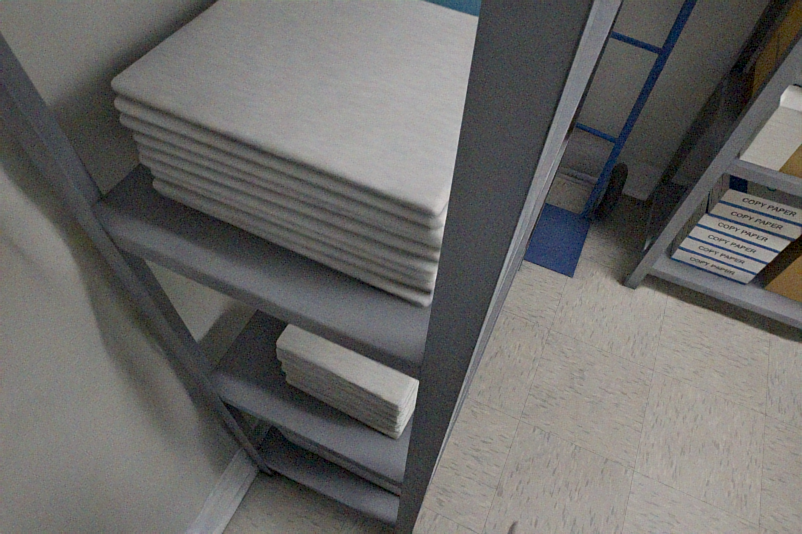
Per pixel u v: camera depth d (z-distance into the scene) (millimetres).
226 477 1165
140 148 461
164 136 429
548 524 1250
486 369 1471
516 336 1535
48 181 460
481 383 1447
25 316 529
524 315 1576
